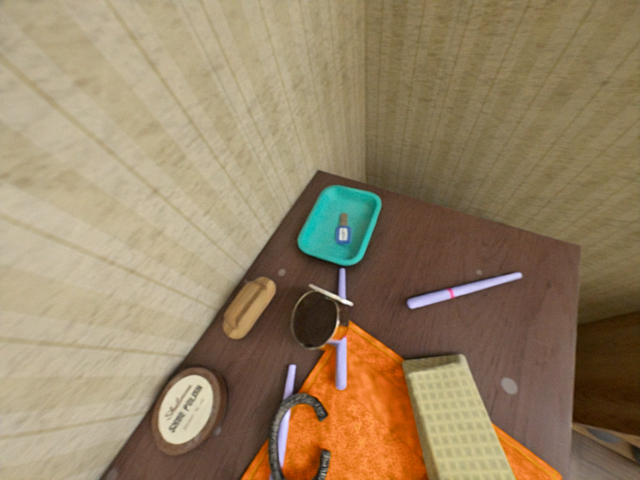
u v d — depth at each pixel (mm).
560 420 236
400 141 577
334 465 238
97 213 181
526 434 234
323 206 393
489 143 483
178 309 279
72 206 168
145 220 212
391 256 344
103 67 158
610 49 323
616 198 461
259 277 332
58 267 173
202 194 254
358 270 340
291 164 376
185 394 269
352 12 379
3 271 152
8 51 127
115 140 175
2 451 184
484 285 296
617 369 655
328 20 335
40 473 214
